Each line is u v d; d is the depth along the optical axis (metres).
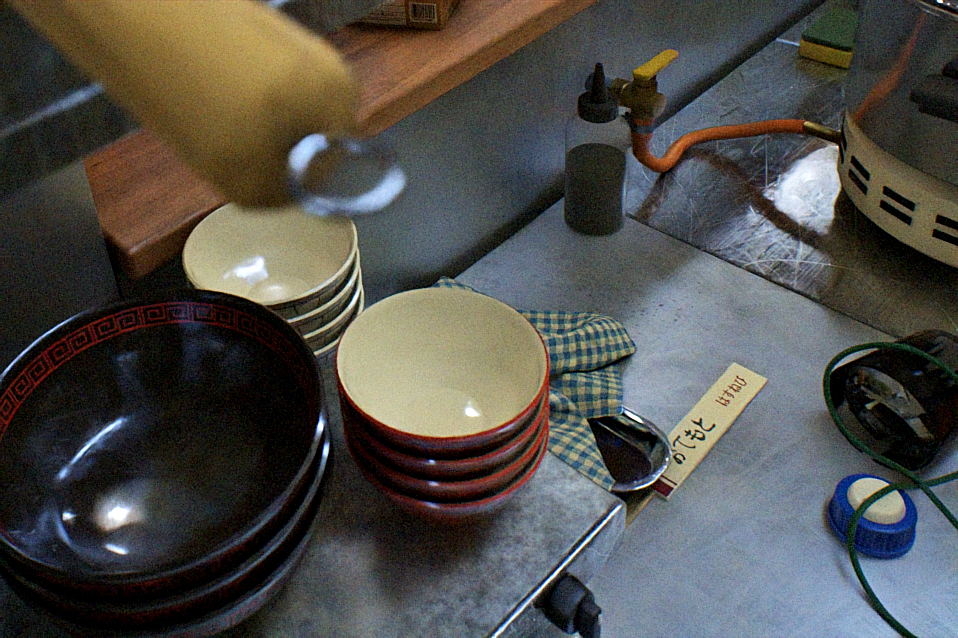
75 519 0.580
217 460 0.610
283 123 0.125
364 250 0.915
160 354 0.648
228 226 0.748
